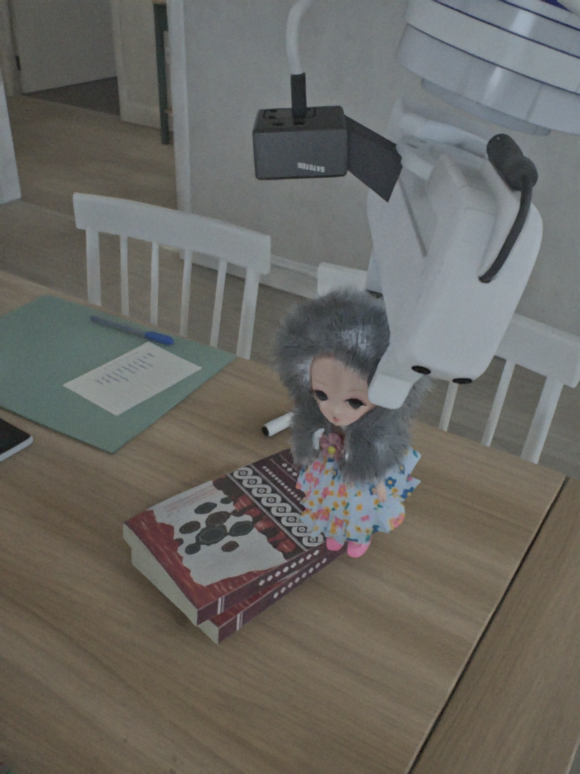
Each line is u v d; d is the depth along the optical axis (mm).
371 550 761
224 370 1042
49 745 578
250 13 2573
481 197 292
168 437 910
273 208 2868
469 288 294
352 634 673
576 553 765
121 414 942
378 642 667
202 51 2741
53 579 718
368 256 2732
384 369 364
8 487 827
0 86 3522
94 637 663
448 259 290
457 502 825
